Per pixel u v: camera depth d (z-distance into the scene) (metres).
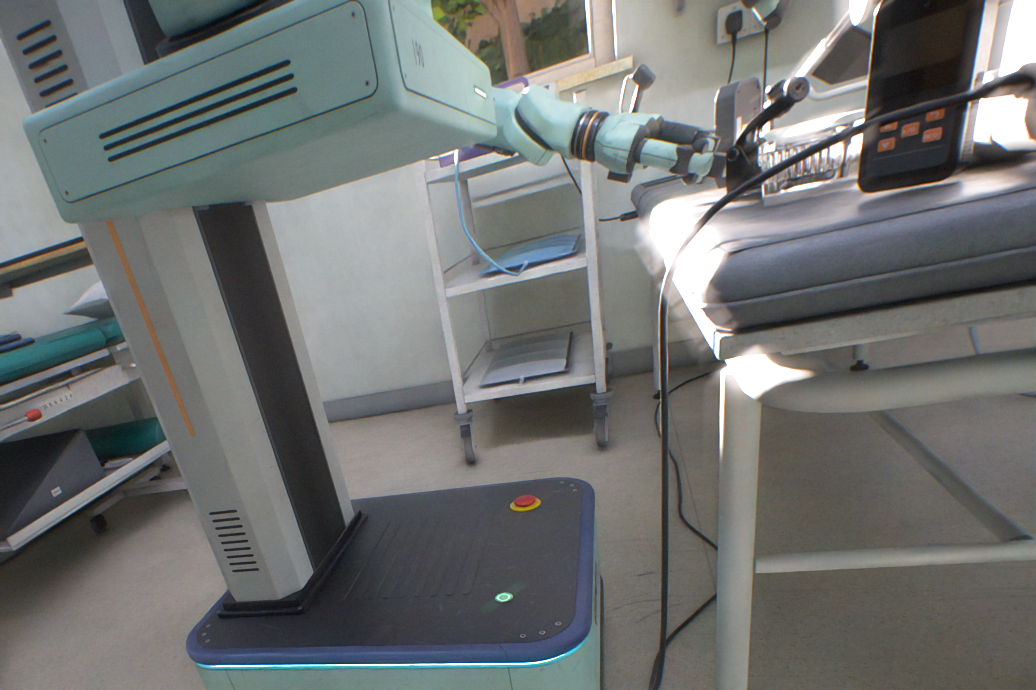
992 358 0.448
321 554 0.949
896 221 0.402
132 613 1.607
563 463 1.789
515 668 0.699
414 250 2.371
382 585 0.882
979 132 0.467
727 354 0.467
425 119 0.524
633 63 1.922
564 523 0.913
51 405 1.631
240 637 0.850
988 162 0.482
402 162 0.839
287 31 0.441
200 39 0.463
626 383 2.294
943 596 0.977
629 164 0.859
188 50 0.466
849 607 1.005
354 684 0.782
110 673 1.374
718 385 2.044
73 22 0.581
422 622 0.778
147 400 2.941
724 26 1.796
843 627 0.970
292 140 0.477
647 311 2.257
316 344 2.671
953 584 0.995
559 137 0.907
